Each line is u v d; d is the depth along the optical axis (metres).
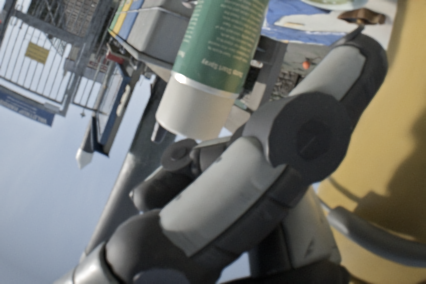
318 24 0.391
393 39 0.159
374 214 0.068
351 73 0.051
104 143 2.121
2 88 2.615
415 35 0.122
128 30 1.065
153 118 2.084
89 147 5.161
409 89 0.106
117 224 1.818
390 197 0.067
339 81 0.051
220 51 0.186
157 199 0.079
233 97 0.188
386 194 0.072
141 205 0.079
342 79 0.051
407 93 0.107
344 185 0.117
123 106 2.093
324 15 0.337
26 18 2.820
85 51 3.007
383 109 0.127
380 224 0.058
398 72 0.128
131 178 1.955
